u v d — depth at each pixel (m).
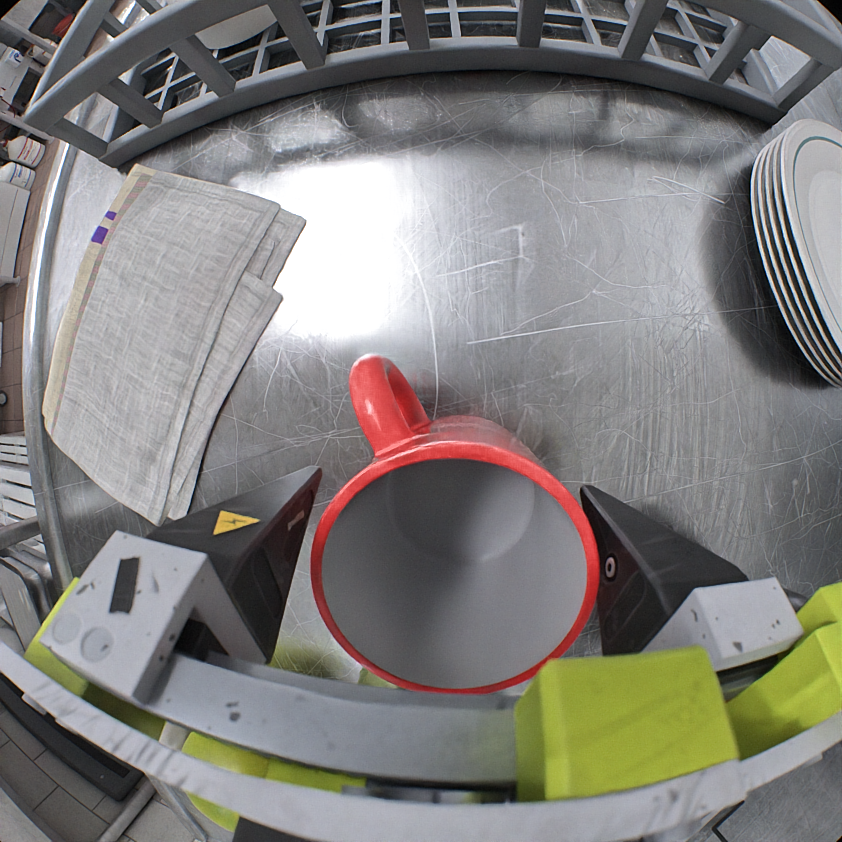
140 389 0.190
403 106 0.168
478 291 0.176
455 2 0.142
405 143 0.171
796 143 0.099
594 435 0.177
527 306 0.174
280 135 0.178
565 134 0.159
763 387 0.160
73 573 0.242
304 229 0.183
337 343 0.188
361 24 0.153
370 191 0.177
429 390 0.185
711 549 0.174
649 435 0.173
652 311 0.166
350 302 0.185
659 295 0.164
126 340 0.186
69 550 0.239
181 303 0.182
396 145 0.172
